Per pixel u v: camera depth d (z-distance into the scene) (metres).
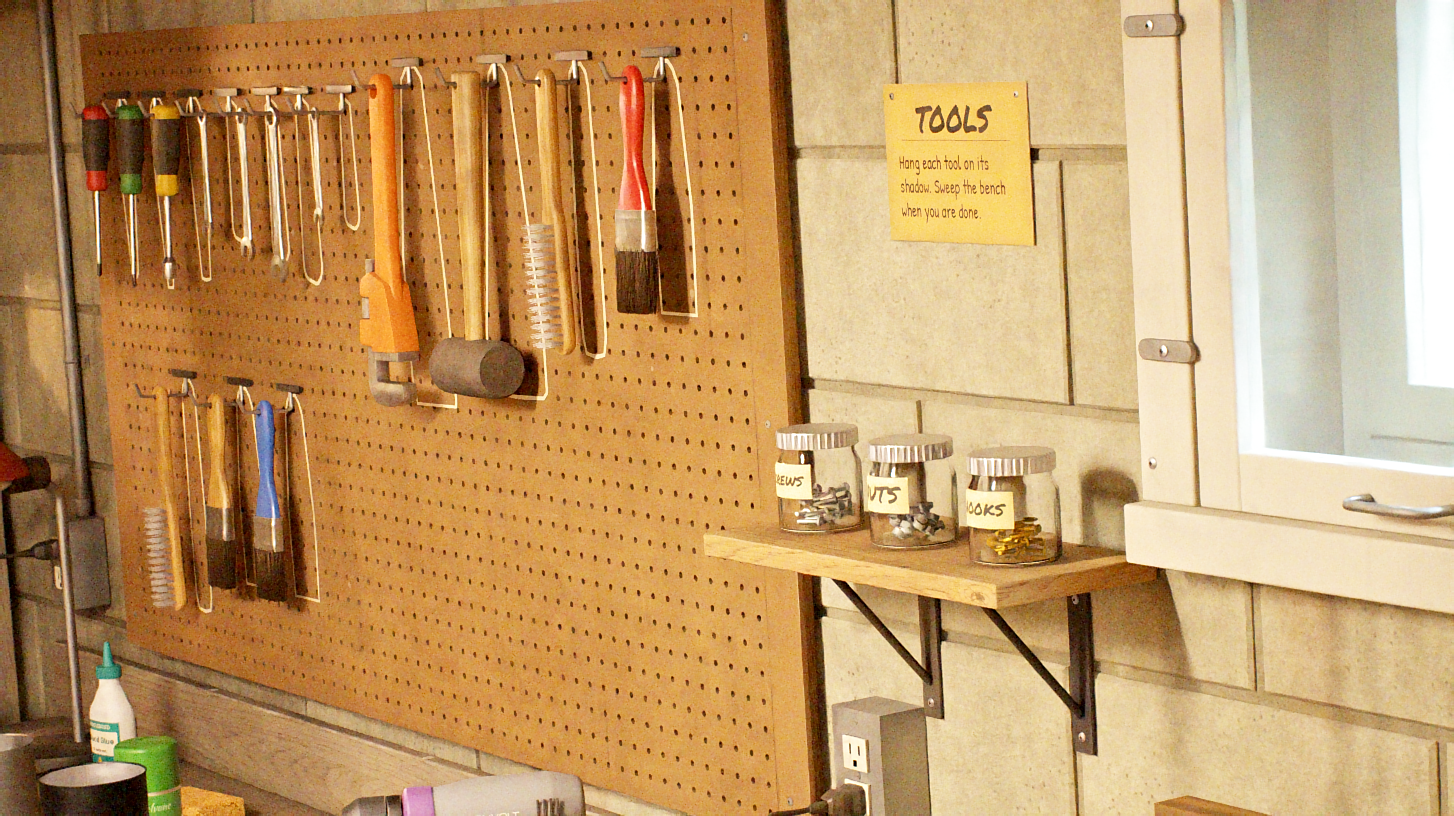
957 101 2.748
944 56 2.761
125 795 3.145
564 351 3.195
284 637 3.870
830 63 2.895
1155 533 2.527
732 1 2.962
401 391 3.439
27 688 4.636
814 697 3.012
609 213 3.173
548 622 3.357
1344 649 2.446
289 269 3.752
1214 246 2.468
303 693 3.844
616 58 3.132
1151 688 2.634
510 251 3.337
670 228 3.087
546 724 3.384
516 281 3.333
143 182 4.054
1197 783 2.599
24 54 4.388
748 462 3.023
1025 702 2.767
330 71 3.615
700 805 3.157
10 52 4.427
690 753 3.161
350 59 3.574
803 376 2.986
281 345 3.790
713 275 3.036
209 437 3.873
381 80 3.434
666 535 3.153
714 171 3.016
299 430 3.776
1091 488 2.668
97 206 4.069
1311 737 2.486
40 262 4.423
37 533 4.536
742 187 2.981
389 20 3.492
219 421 3.856
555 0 3.261
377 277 3.458
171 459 3.998
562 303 3.184
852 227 2.896
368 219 3.581
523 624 3.400
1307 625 2.476
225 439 3.943
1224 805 2.568
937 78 2.772
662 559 3.164
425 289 3.492
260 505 3.772
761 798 3.068
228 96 3.824
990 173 2.723
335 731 3.791
